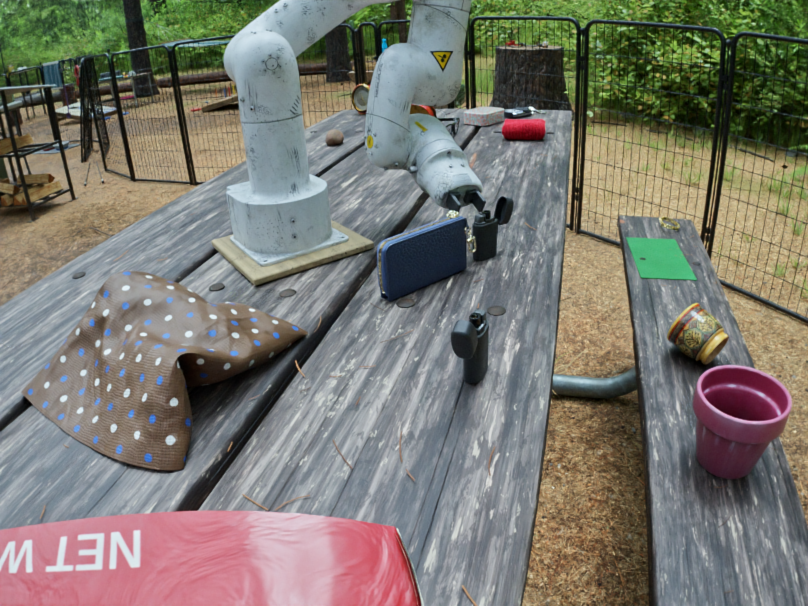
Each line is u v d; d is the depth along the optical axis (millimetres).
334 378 529
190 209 1014
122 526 177
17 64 18185
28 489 407
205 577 164
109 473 426
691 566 646
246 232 759
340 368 542
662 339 1108
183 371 476
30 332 641
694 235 1562
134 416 446
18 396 523
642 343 1102
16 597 159
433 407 483
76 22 22435
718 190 2085
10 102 4528
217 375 488
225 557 169
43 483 414
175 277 759
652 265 1401
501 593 320
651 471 802
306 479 416
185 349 454
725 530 686
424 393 501
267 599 158
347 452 440
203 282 734
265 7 12132
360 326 610
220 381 500
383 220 888
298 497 398
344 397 502
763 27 4002
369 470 421
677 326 1016
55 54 19413
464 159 788
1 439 463
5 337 633
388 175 1110
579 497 1327
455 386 507
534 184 1009
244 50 663
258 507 393
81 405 490
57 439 463
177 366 440
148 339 495
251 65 662
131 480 420
